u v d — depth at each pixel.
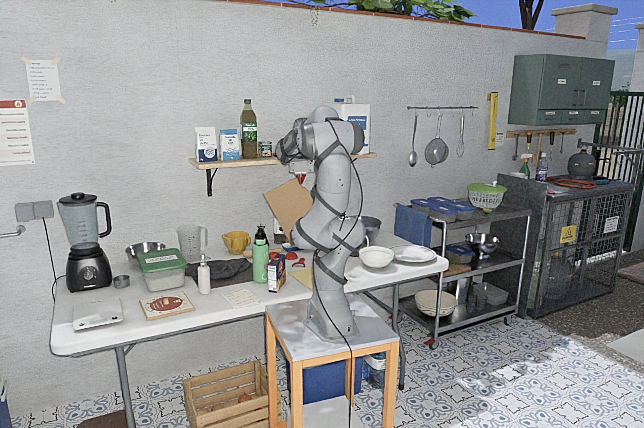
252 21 2.283
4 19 1.811
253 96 2.382
